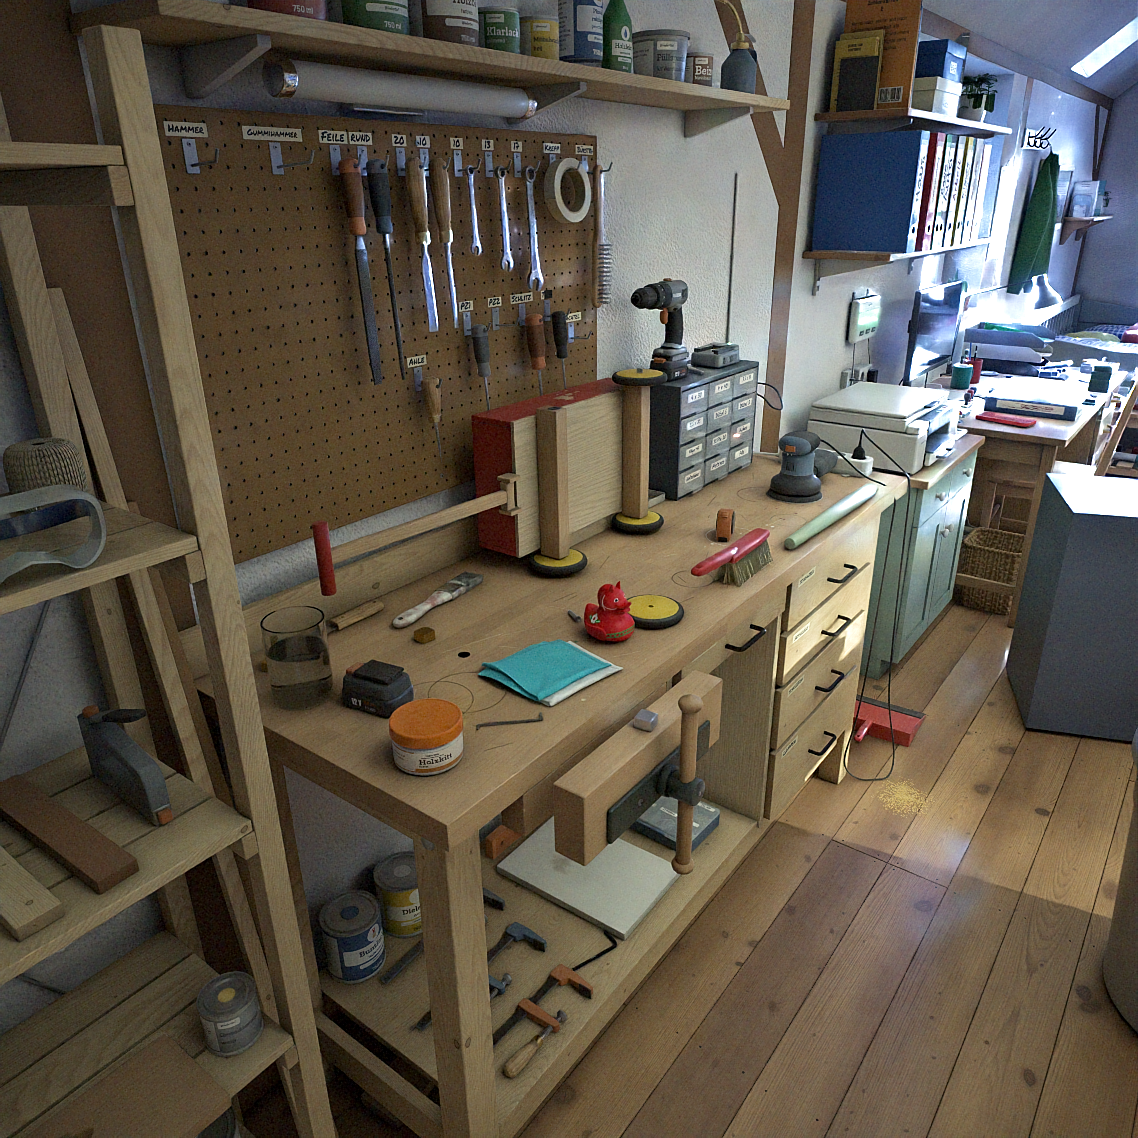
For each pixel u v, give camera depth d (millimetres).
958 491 3056
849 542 1991
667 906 1749
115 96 741
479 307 1587
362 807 1186
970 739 2649
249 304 1225
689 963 1889
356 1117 1581
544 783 1123
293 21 1008
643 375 1690
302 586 1401
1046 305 3679
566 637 1392
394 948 1659
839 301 2996
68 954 1257
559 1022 1496
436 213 1415
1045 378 3953
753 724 1904
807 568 1722
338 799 1620
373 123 1319
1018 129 4325
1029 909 2021
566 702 1214
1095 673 2554
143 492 1188
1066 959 1889
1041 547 2702
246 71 1171
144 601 1139
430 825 999
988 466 4188
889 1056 1681
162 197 791
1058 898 2051
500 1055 1450
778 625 1792
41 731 1153
